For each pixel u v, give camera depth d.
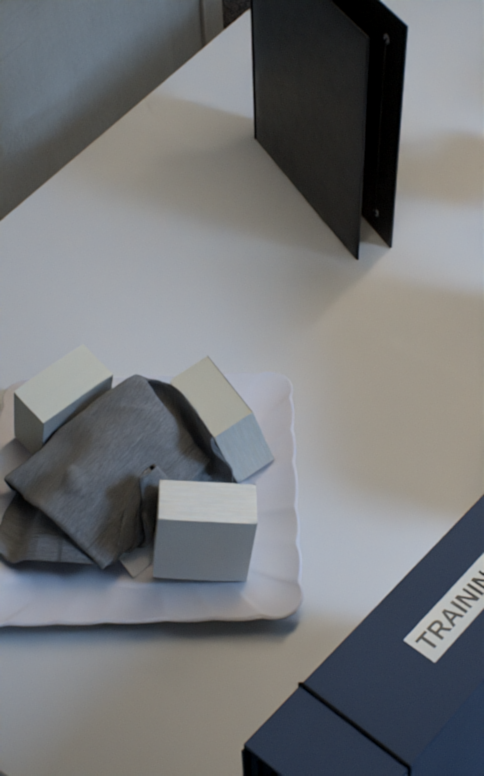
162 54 2.232
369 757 0.797
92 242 1.500
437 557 0.897
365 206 1.497
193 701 1.091
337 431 1.291
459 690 0.827
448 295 1.420
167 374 1.352
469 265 1.453
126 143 1.628
